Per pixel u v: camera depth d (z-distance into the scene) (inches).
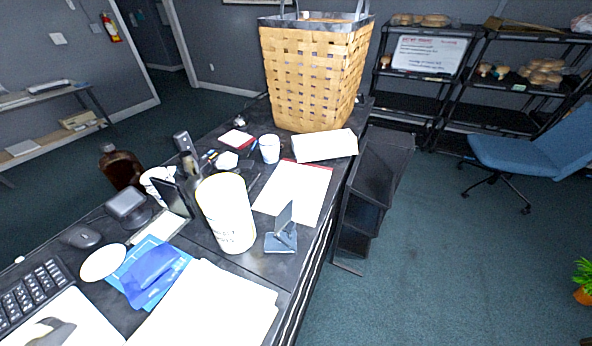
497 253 64.81
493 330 50.03
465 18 87.66
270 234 23.31
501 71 81.11
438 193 84.13
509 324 50.94
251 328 16.34
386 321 51.37
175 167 32.06
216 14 133.15
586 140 62.68
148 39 200.92
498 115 93.56
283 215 19.71
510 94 95.89
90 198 81.79
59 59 101.26
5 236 69.03
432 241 67.90
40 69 96.70
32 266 20.90
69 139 111.93
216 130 41.51
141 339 15.81
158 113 139.12
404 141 52.42
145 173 24.87
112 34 113.78
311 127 38.38
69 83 96.72
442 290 56.73
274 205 26.62
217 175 19.37
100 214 25.80
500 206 79.06
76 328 16.69
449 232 70.46
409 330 50.01
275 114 40.38
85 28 106.55
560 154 67.88
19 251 65.05
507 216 75.54
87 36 108.00
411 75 87.98
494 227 71.99
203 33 145.51
